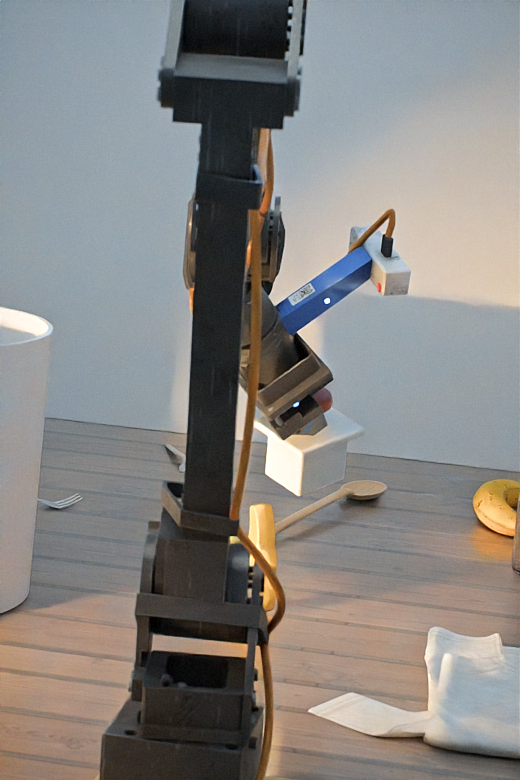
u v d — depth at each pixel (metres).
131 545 1.956
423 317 2.332
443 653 1.696
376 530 2.067
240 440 2.406
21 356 1.673
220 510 1.286
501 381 2.330
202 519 1.283
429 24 2.258
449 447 2.359
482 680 1.628
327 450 1.757
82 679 1.592
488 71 2.256
